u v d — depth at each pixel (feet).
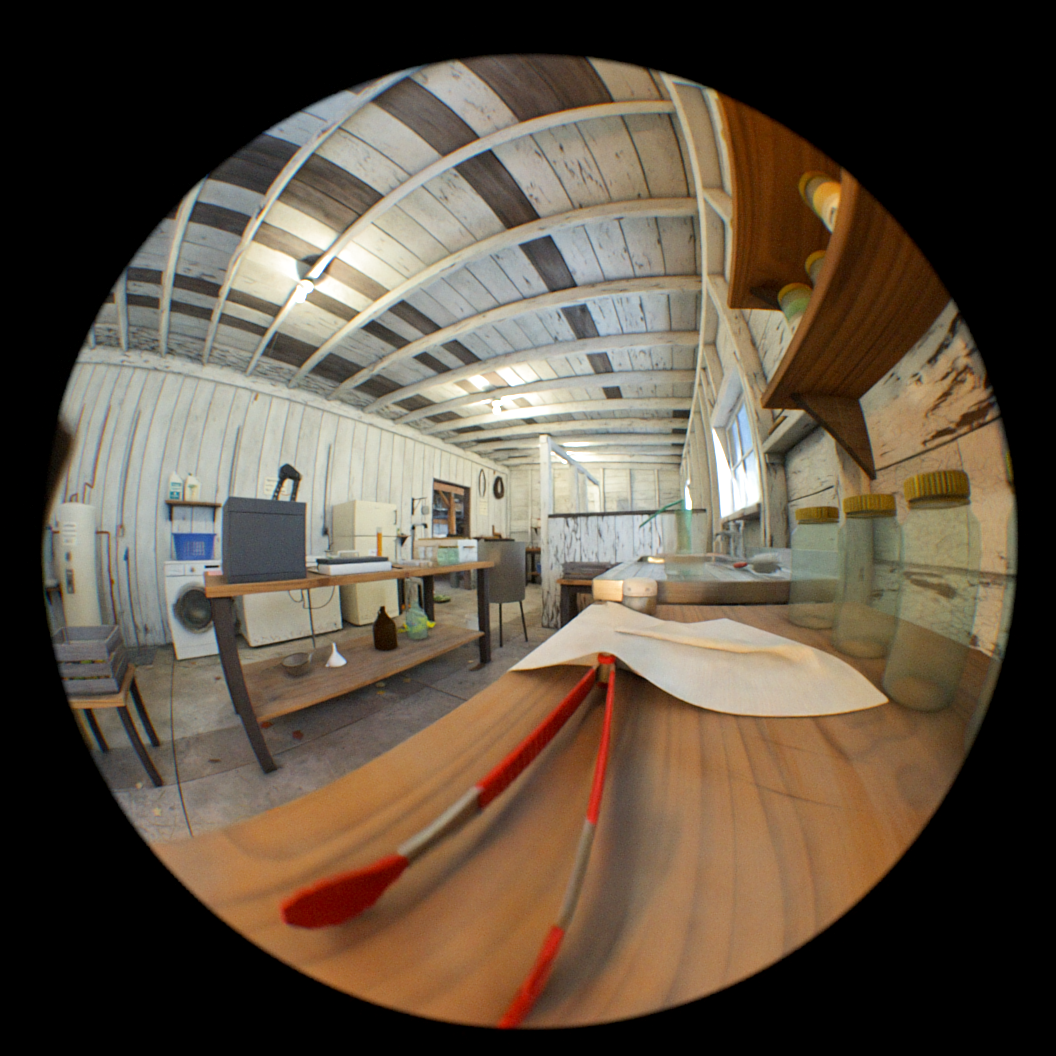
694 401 7.916
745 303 1.279
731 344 3.157
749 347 2.858
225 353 4.619
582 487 15.533
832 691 0.413
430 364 8.436
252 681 2.992
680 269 3.569
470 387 10.277
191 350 3.441
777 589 1.528
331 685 3.619
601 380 8.534
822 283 0.360
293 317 4.612
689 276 3.651
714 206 1.371
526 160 1.646
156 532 3.772
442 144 1.161
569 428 13.222
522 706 0.648
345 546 9.859
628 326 5.893
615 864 0.200
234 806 1.142
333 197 1.606
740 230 0.678
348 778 0.327
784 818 0.171
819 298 0.426
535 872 0.199
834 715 0.333
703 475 8.631
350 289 4.301
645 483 19.198
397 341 6.889
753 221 0.565
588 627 1.319
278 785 1.910
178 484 4.285
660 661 0.862
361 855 0.181
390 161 1.263
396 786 0.339
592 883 0.175
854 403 0.877
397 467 13.736
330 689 3.491
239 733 2.478
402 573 4.758
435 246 3.536
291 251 2.450
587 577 8.508
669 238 2.867
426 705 4.916
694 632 1.038
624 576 2.442
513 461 21.466
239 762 1.903
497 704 0.656
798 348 0.741
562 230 2.927
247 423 6.664
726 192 1.145
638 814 0.286
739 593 1.661
